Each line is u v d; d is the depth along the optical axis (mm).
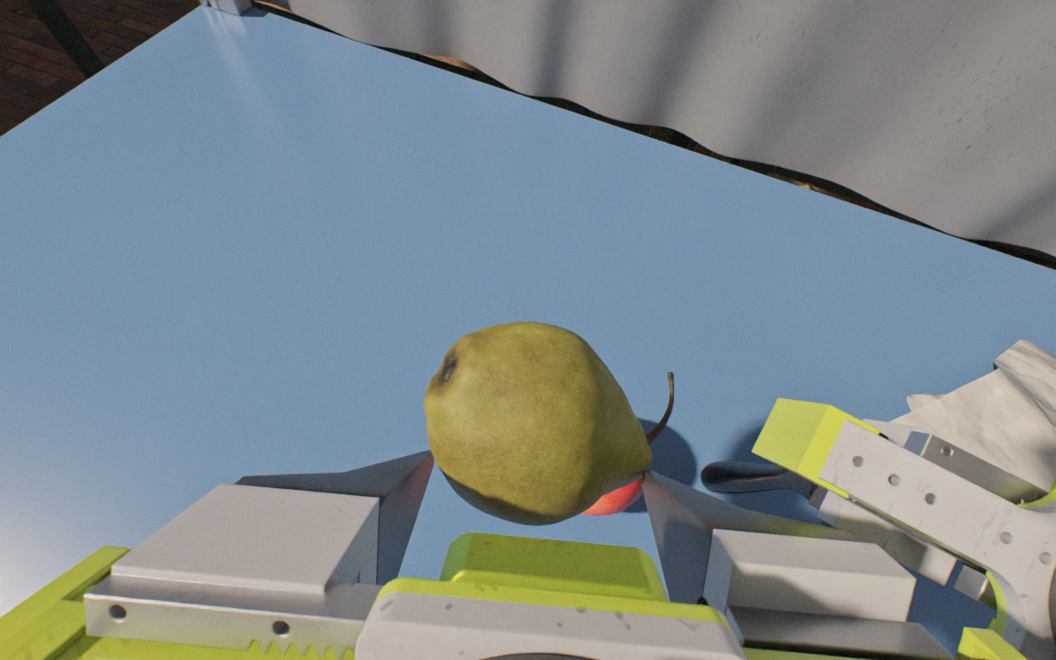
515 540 75
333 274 420
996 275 501
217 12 600
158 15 2010
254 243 428
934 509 122
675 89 528
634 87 529
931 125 462
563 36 514
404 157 502
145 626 74
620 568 71
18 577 288
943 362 437
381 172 488
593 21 492
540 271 444
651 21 465
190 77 532
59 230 414
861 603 94
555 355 141
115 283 394
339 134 510
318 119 518
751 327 435
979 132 445
